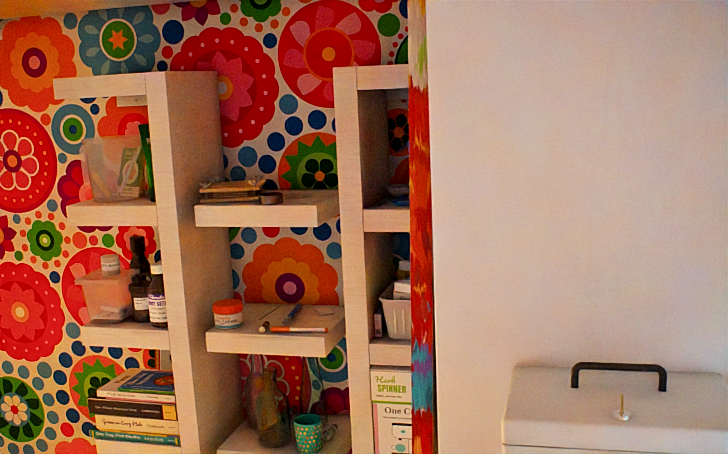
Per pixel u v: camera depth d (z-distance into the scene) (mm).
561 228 1078
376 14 1919
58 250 2265
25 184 2248
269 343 1877
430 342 1181
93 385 2332
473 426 1166
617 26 1009
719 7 975
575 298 1093
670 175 1031
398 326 1801
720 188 1019
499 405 1150
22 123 2210
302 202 1830
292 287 2116
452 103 1078
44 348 2347
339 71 1686
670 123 1018
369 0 1916
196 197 1939
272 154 2054
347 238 1757
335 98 1700
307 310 2062
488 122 1072
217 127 2050
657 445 900
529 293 1106
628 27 1006
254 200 1882
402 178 1987
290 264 2104
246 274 2140
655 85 1013
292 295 2121
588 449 922
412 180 1151
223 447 1983
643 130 1027
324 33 1958
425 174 1145
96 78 1822
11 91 2198
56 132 2190
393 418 1823
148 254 2198
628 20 1004
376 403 1826
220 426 2077
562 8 1020
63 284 2285
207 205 1846
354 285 1776
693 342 1067
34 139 2211
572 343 1106
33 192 2247
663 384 995
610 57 1019
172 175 1825
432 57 1072
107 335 1956
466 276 1122
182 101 1862
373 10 1919
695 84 1001
